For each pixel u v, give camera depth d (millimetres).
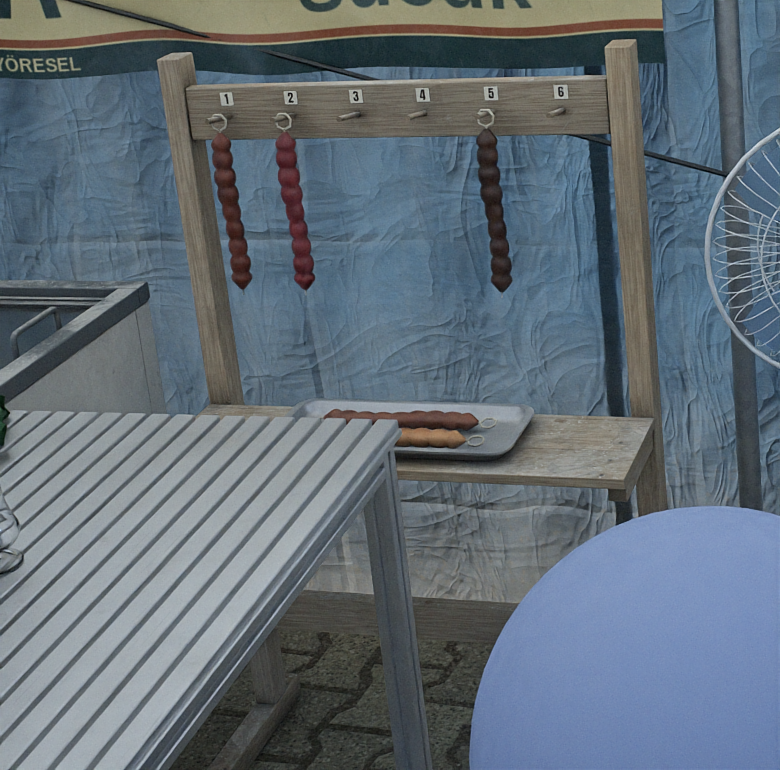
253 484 2109
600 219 3113
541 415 2829
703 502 3225
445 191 3180
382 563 2296
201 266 2912
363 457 2159
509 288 3189
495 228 2696
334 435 2245
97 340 2864
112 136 3312
